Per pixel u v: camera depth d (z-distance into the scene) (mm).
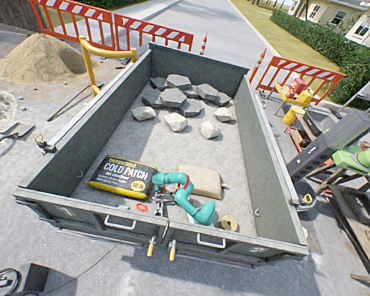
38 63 3016
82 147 1219
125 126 1827
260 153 1514
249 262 1169
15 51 3049
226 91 2757
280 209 1096
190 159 1686
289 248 863
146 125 1907
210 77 2622
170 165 1584
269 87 4524
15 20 4292
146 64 2355
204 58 2413
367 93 4179
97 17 3793
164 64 2569
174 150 1727
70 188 1186
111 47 4227
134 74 1961
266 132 1547
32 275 1160
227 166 1721
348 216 1990
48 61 3095
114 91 1525
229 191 1515
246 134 1923
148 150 1657
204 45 3888
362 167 1444
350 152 1570
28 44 3020
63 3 3684
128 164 1395
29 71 2973
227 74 2554
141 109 1872
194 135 1954
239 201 1464
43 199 790
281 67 4125
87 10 3720
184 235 993
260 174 1433
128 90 1885
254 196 1449
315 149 1718
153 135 1817
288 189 1132
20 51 2990
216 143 1935
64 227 1128
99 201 1228
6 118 2329
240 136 2094
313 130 2824
